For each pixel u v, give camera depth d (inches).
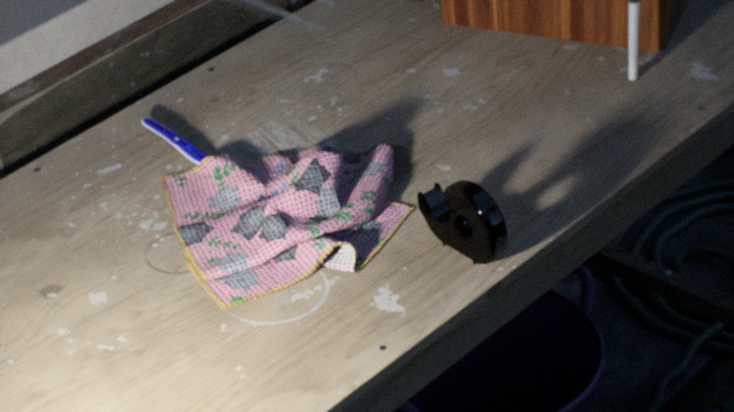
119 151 82.91
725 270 120.90
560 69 86.55
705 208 125.60
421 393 106.56
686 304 106.82
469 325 73.86
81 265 75.97
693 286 106.65
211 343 71.33
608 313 117.98
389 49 88.95
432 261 74.85
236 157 80.77
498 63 87.31
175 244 76.82
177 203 79.06
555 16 88.18
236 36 93.03
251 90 86.57
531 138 81.86
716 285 119.65
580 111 83.45
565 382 104.20
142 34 88.51
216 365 70.22
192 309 73.15
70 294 74.39
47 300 74.14
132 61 88.16
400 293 73.24
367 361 69.92
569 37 88.61
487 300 74.22
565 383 104.22
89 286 74.76
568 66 86.73
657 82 85.13
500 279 73.66
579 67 86.60
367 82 86.56
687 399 110.73
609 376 112.94
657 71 85.93
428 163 80.69
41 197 80.25
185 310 73.12
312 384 69.00
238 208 78.13
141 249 76.66
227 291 73.77
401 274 74.26
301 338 71.27
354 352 70.40
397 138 82.47
